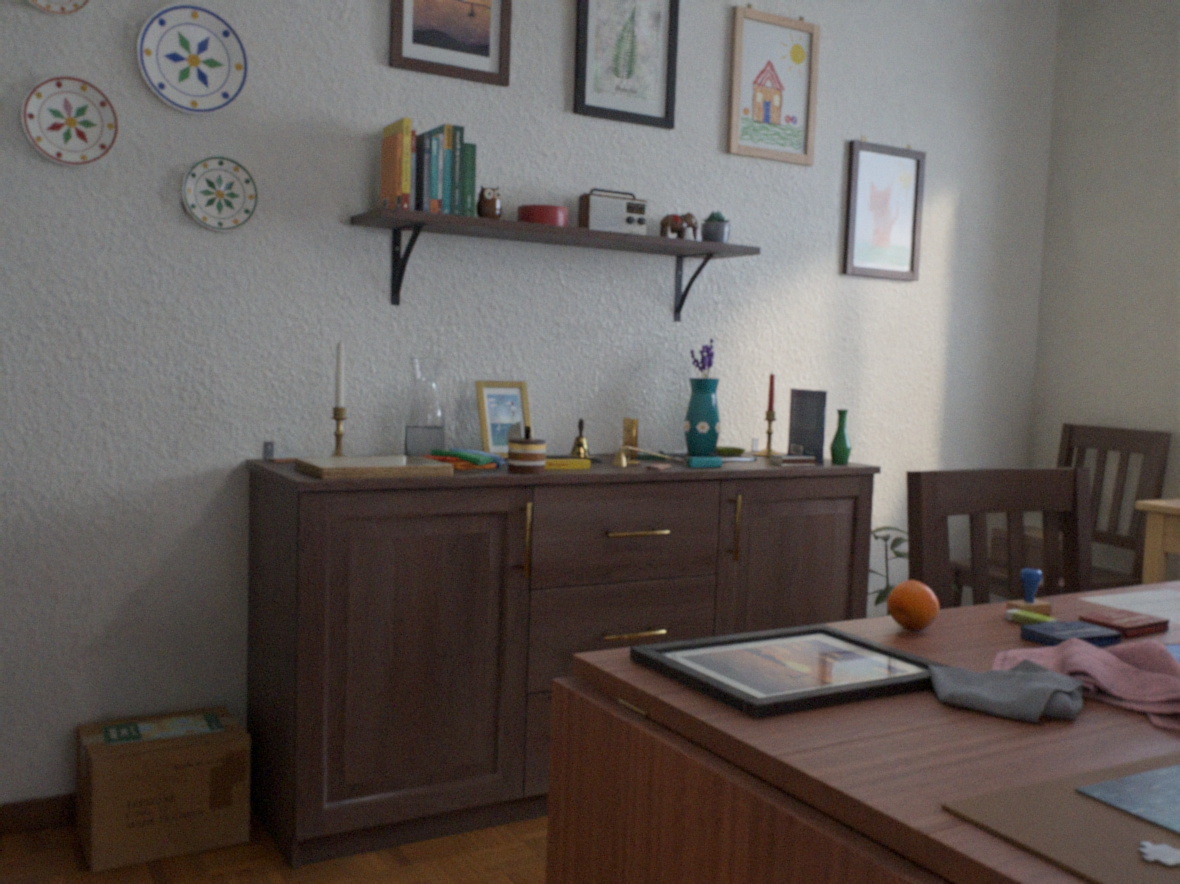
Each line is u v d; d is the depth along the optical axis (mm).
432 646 2366
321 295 2643
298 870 2271
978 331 3810
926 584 1774
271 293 2583
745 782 922
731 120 3184
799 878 851
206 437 2536
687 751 991
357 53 2638
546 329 2958
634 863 1058
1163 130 3547
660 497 2633
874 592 3416
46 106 2310
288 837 2291
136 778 2257
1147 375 3600
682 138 3127
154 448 2481
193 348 2505
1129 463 3658
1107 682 1113
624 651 1230
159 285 2457
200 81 2460
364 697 2298
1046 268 3929
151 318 2455
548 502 2480
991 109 3751
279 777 2351
